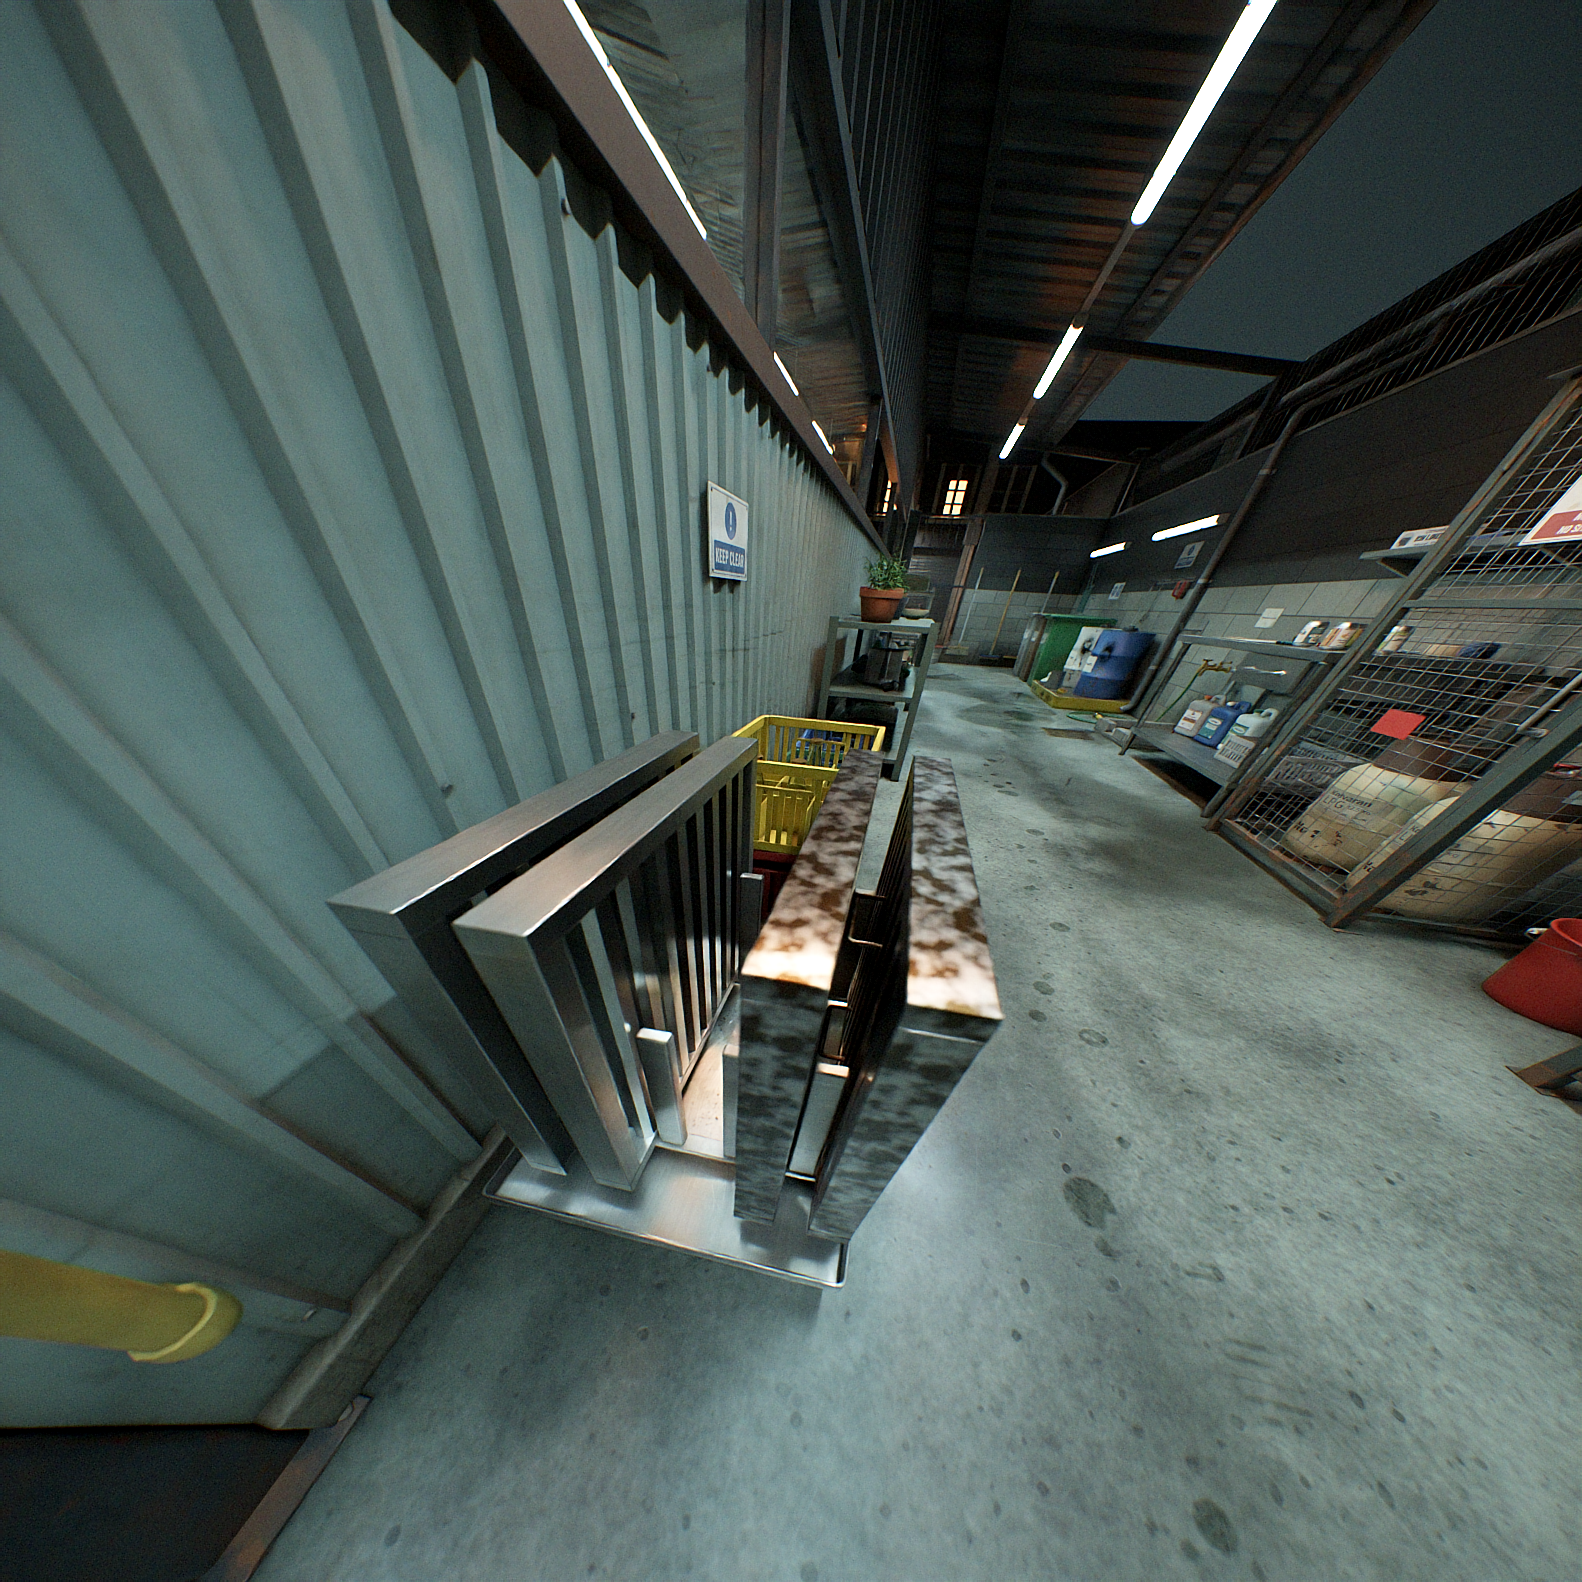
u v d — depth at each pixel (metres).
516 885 0.324
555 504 0.507
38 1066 0.262
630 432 0.595
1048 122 2.043
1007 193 2.402
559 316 0.472
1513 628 1.685
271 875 0.346
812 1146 0.563
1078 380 4.052
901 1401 0.527
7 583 0.220
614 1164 0.537
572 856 0.363
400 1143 0.517
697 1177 0.648
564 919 0.314
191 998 0.318
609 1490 0.465
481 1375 0.527
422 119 0.331
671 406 0.687
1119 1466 0.495
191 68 0.236
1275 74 1.731
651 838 0.414
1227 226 2.453
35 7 0.197
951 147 2.228
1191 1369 0.562
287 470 0.297
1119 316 3.178
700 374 0.732
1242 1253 0.668
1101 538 6.023
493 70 0.366
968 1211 0.696
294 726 0.329
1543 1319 0.621
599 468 0.557
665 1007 0.588
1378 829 1.583
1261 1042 1.007
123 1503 0.338
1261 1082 0.919
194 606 0.272
